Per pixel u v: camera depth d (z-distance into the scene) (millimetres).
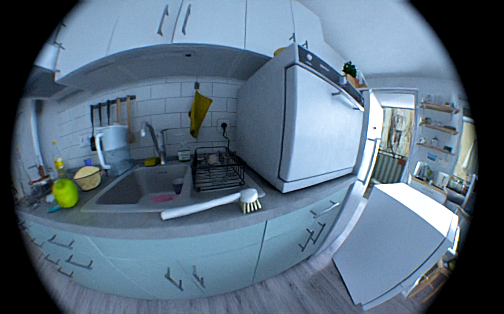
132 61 248
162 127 597
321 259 770
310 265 738
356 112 352
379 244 346
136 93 459
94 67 150
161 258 240
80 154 364
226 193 342
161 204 252
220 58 408
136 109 494
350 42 555
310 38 395
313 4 304
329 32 559
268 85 318
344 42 601
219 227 231
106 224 141
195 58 383
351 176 469
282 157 309
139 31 164
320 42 421
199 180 419
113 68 232
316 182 368
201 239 263
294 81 220
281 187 320
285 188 314
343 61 913
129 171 441
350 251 566
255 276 486
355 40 490
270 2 251
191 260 280
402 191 364
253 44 344
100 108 354
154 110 544
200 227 214
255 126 442
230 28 286
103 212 167
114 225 149
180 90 563
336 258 686
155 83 488
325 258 769
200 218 229
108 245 163
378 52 439
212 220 227
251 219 255
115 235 145
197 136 697
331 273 607
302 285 578
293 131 259
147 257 222
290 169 290
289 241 439
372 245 395
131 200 401
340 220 641
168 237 195
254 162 483
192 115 556
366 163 532
